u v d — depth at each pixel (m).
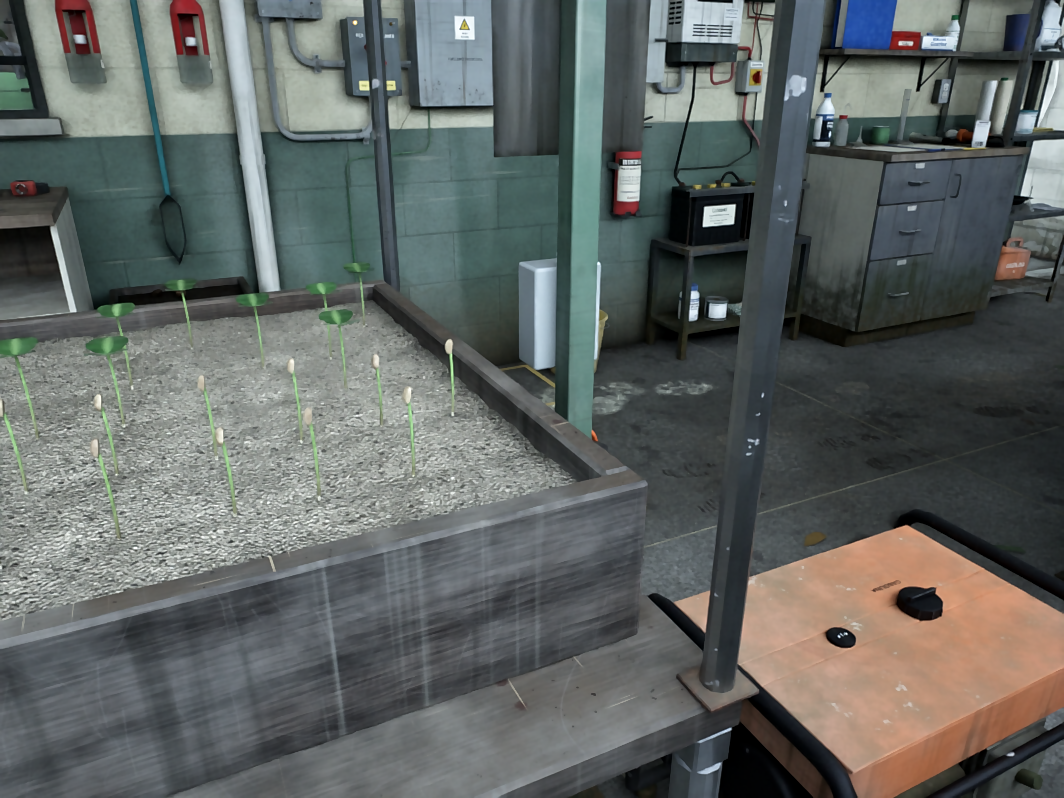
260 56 2.592
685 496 2.340
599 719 0.475
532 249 3.294
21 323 0.825
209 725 0.416
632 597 0.528
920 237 3.532
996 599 1.182
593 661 0.522
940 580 1.227
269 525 0.493
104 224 2.563
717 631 0.474
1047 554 2.054
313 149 2.768
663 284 3.664
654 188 3.455
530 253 3.296
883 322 3.625
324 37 2.657
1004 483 2.417
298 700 0.436
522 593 0.483
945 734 0.958
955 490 2.376
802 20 0.340
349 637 0.437
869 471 2.491
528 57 0.888
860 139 3.888
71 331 0.847
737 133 3.548
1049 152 5.353
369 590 0.431
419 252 3.077
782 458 2.576
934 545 1.319
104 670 0.379
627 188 3.263
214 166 2.647
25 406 0.665
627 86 0.956
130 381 0.714
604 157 3.291
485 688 0.499
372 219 2.949
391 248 1.013
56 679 0.370
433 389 0.710
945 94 3.976
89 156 2.478
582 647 0.524
